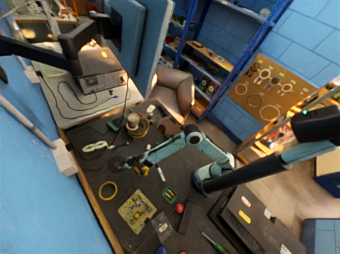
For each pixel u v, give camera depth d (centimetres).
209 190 54.3
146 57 38.1
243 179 37.4
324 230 134.8
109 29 41.9
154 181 71.2
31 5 163.5
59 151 46.5
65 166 44.1
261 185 178.4
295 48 117.1
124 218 56.9
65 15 169.5
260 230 62.9
